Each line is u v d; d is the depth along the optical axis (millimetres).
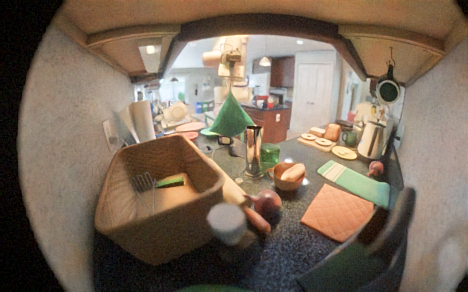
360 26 185
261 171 498
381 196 340
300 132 3909
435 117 139
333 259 112
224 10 211
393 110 885
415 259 60
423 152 190
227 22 243
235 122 624
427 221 84
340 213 320
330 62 2639
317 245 243
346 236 244
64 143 65
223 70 587
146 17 146
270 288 159
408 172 265
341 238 242
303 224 305
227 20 241
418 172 193
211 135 827
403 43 134
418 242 79
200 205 188
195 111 6597
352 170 529
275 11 219
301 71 3340
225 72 590
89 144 163
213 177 267
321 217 313
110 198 151
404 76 367
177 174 460
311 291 133
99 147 218
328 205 353
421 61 165
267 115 2183
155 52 335
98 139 217
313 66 3024
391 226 62
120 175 251
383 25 138
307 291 141
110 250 100
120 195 205
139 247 122
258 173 485
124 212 187
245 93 1310
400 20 89
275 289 156
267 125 2259
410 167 260
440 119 115
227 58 499
